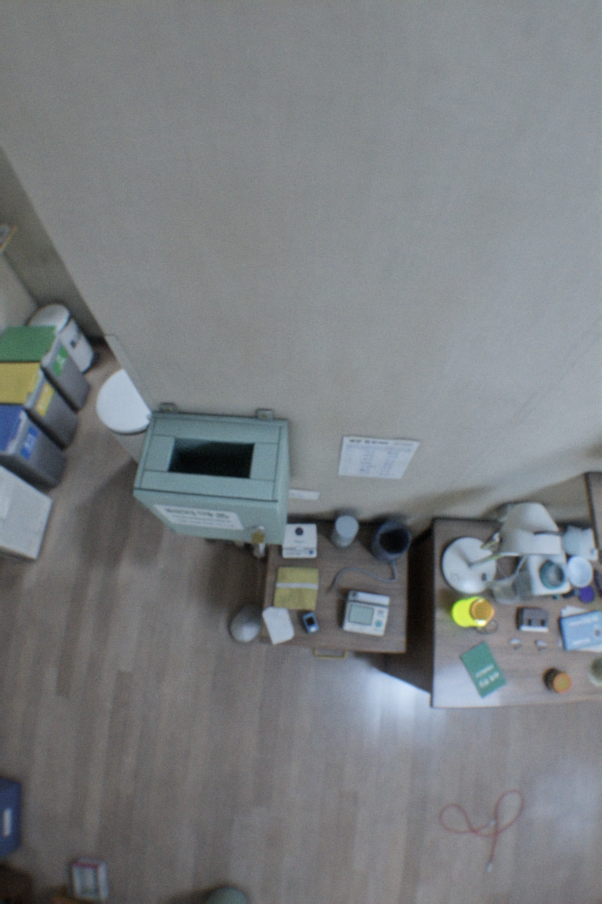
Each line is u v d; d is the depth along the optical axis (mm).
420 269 420
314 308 494
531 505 823
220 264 439
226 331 546
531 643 1075
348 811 1465
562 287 408
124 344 585
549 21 184
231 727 1615
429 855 1368
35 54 223
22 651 1717
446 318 484
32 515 1846
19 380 1723
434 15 199
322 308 493
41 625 1772
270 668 1720
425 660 1183
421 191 335
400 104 265
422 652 1225
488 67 226
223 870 1352
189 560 1914
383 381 623
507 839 1374
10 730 1560
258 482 708
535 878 1280
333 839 1414
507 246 374
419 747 1571
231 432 747
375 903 1284
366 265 424
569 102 234
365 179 331
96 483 2068
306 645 1200
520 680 1034
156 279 463
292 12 208
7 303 1883
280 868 1360
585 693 1006
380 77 247
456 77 238
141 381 675
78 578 1869
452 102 256
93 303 504
